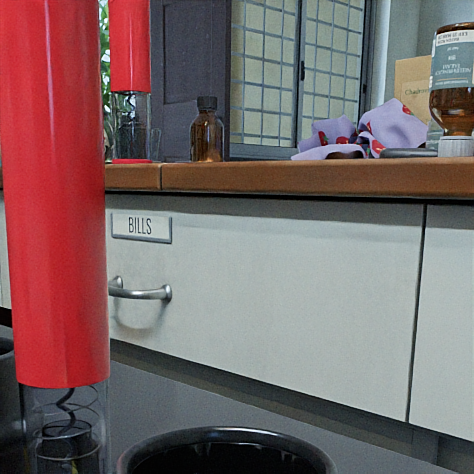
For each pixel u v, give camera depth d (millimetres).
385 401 590
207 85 2866
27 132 310
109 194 831
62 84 306
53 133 310
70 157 315
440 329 541
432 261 536
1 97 313
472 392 530
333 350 622
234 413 573
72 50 306
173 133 3061
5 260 1057
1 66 308
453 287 527
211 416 565
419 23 4497
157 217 771
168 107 3056
